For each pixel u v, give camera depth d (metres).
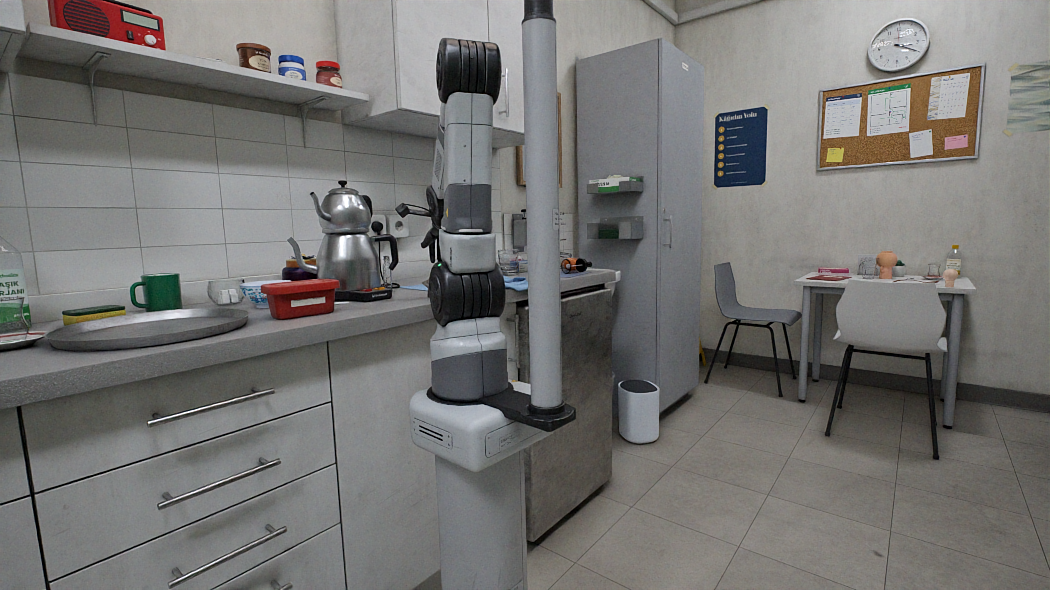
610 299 1.957
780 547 1.651
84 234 1.172
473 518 0.866
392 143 1.834
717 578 1.515
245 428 0.951
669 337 2.679
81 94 1.153
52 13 1.033
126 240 1.235
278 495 1.003
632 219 2.596
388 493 1.218
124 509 0.805
